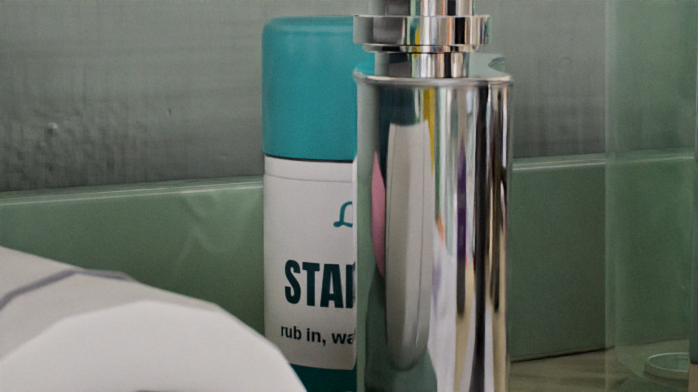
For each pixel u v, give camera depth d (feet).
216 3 1.502
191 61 1.495
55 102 1.432
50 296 0.472
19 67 1.412
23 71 1.414
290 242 1.205
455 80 0.767
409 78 0.771
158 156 1.488
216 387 0.483
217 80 1.510
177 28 1.484
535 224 1.643
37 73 1.420
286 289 1.212
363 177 0.800
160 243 1.432
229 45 1.513
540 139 1.710
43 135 1.429
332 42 1.170
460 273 0.779
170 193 1.433
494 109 0.779
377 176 0.786
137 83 1.470
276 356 0.496
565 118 1.724
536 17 1.691
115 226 1.408
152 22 1.471
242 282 1.478
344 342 1.194
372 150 0.788
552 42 1.705
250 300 1.484
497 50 1.670
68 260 1.389
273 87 1.206
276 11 1.535
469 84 0.769
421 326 0.781
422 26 0.882
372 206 0.791
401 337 0.786
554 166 1.649
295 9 1.545
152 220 1.426
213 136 1.514
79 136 1.446
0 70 1.403
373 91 0.784
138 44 1.466
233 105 1.521
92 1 1.440
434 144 0.770
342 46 1.168
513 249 1.632
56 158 1.437
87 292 0.473
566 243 1.666
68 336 0.452
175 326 0.472
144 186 1.435
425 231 0.776
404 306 0.783
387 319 0.789
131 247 1.418
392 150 0.778
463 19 0.887
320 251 1.191
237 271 1.474
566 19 1.711
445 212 0.774
